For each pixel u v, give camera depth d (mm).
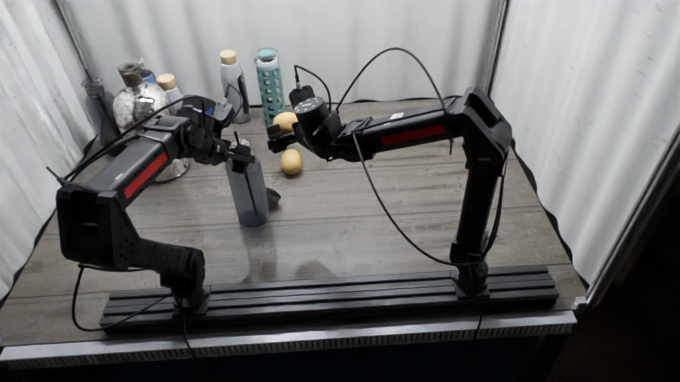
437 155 1430
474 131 732
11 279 1108
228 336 998
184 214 1266
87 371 1778
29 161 1198
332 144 887
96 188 671
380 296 1014
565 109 1121
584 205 1072
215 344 985
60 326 1021
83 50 1448
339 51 1529
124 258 696
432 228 1210
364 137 853
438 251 1154
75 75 1448
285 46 1512
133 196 720
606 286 977
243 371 1525
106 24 1429
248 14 1443
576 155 1104
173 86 1337
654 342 1790
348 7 1434
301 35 1496
